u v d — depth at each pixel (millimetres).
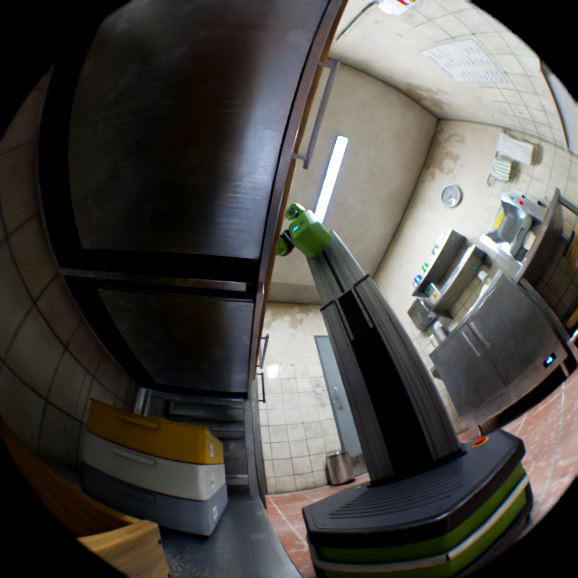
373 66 991
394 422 405
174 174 237
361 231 2687
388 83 1247
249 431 708
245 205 300
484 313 885
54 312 241
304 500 869
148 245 304
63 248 240
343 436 1798
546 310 412
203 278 363
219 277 378
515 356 599
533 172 574
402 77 991
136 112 140
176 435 252
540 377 395
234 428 807
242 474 868
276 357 2500
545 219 372
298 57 142
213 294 429
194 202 277
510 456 80
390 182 2217
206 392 802
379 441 398
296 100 187
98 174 179
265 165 262
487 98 497
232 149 235
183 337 494
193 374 648
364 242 2820
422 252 2225
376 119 1628
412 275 2400
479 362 857
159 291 387
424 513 89
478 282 1413
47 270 207
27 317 125
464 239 1566
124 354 590
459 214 1611
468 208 1476
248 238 342
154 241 302
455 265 1713
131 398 610
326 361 2621
